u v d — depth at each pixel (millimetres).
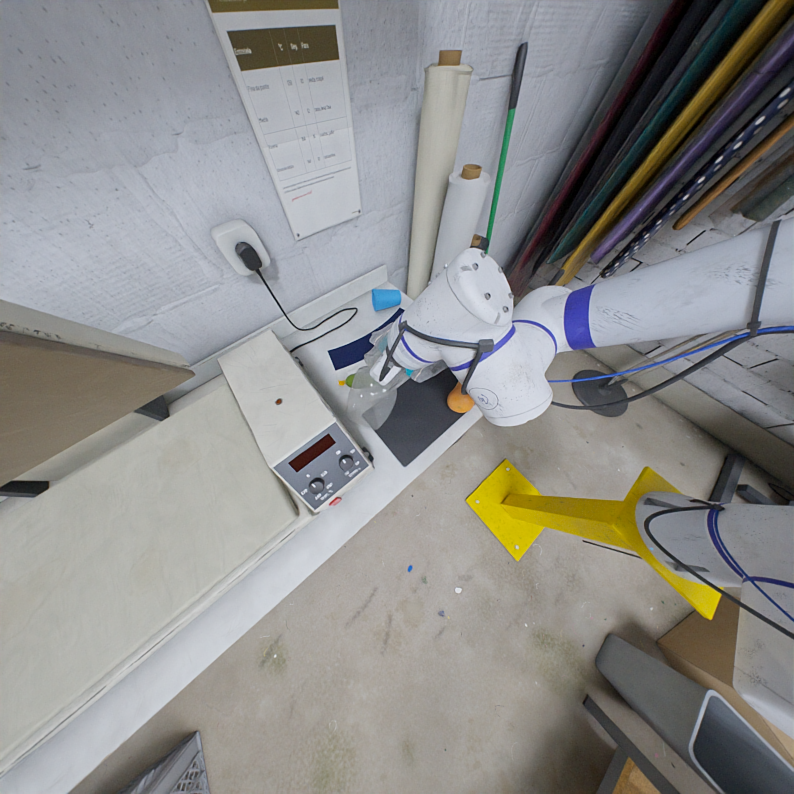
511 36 443
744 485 1066
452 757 730
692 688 605
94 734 280
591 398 1381
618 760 629
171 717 780
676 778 690
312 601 951
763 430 1088
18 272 268
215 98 274
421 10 333
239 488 353
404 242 689
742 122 708
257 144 331
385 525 1094
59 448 284
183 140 283
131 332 396
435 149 413
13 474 268
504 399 247
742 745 590
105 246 303
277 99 307
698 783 683
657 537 419
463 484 1180
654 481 498
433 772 715
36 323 157
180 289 400
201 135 289
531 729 757
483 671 835
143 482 359
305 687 821
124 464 374
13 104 199
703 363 197
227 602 351
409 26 339
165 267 364
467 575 988
